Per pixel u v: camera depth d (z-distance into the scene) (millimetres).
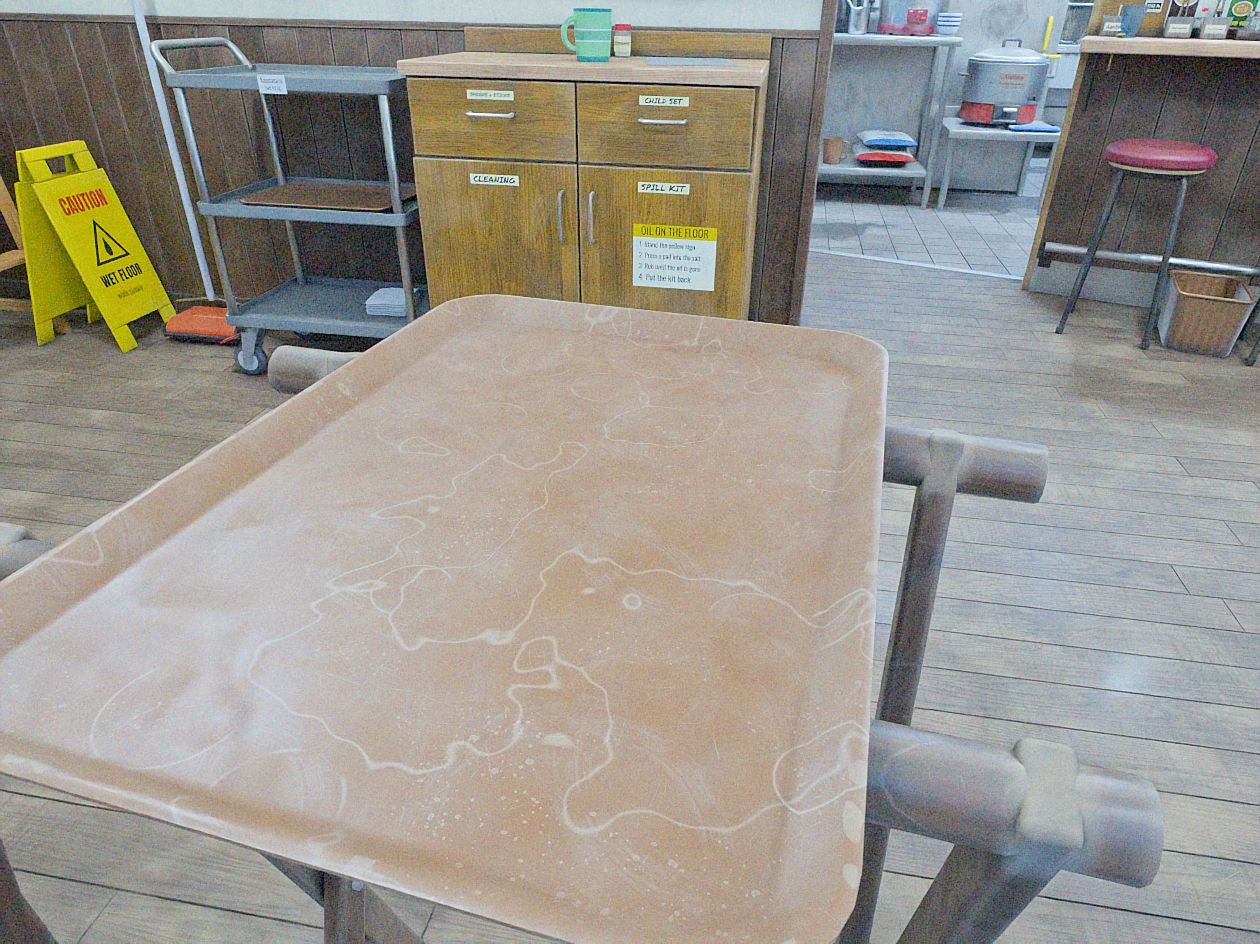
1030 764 245
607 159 1872
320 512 354
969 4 4516
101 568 311
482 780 233
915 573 444
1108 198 2606
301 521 348
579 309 560
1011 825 239
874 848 483
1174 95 2771
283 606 299
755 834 220
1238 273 2777
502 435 420
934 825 246
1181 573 1619
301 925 977
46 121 2552
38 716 251
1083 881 1041
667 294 2005
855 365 505
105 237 2503
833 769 227
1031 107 4323
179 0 2304
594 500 366
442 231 2025
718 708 259
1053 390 2393
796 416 445
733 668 274
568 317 560
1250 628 1477
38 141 2589
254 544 332
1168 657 1407
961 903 291
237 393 2286
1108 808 235
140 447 2003
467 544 335
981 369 2525
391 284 2561
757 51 2100
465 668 272
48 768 218
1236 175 2789
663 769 238
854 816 209
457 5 2187
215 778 233
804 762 240
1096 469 1982
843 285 3269
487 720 253
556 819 223
